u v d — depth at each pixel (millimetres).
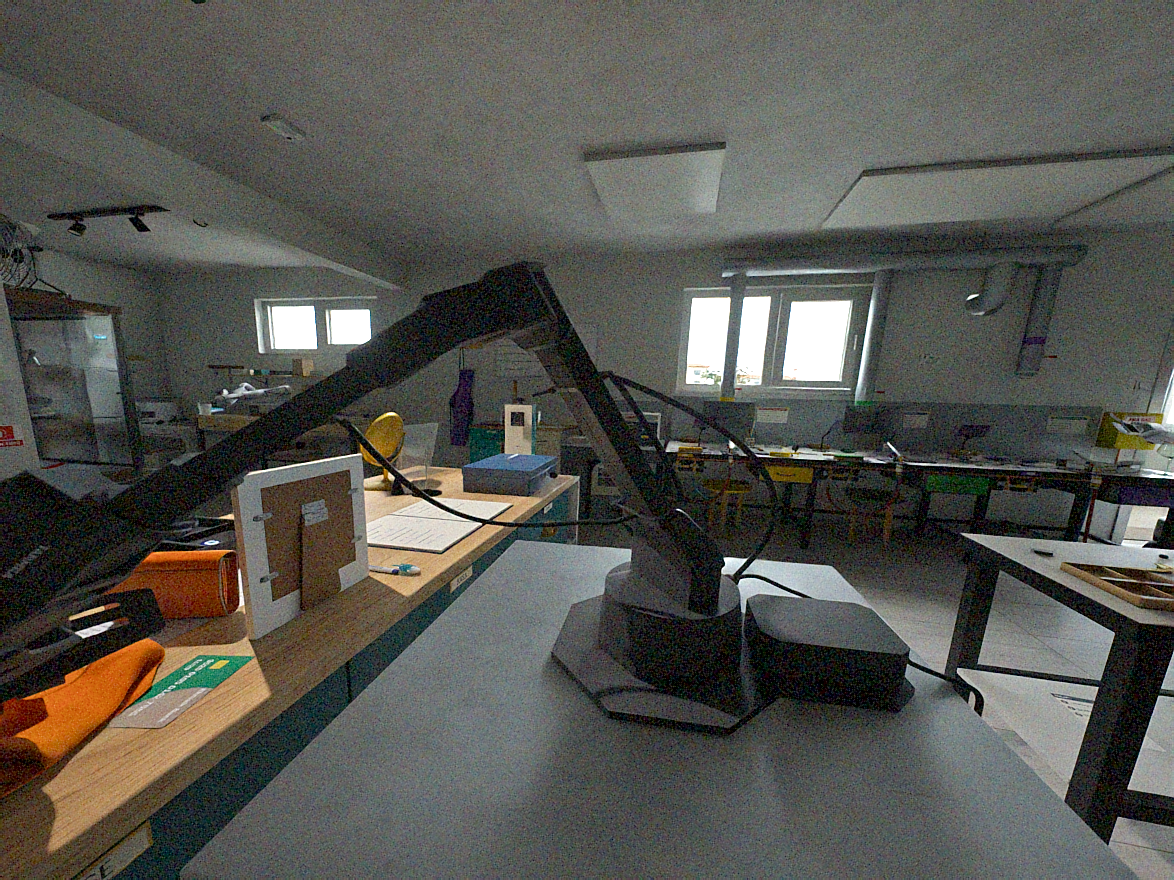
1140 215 2189
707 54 1267
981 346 2716
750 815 234
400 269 3387
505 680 339
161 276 3988
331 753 267
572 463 2894
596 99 1473
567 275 3190
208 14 1174
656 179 1951
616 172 1899
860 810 239
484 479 1026
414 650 375
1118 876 209
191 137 1762
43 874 222
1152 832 917
